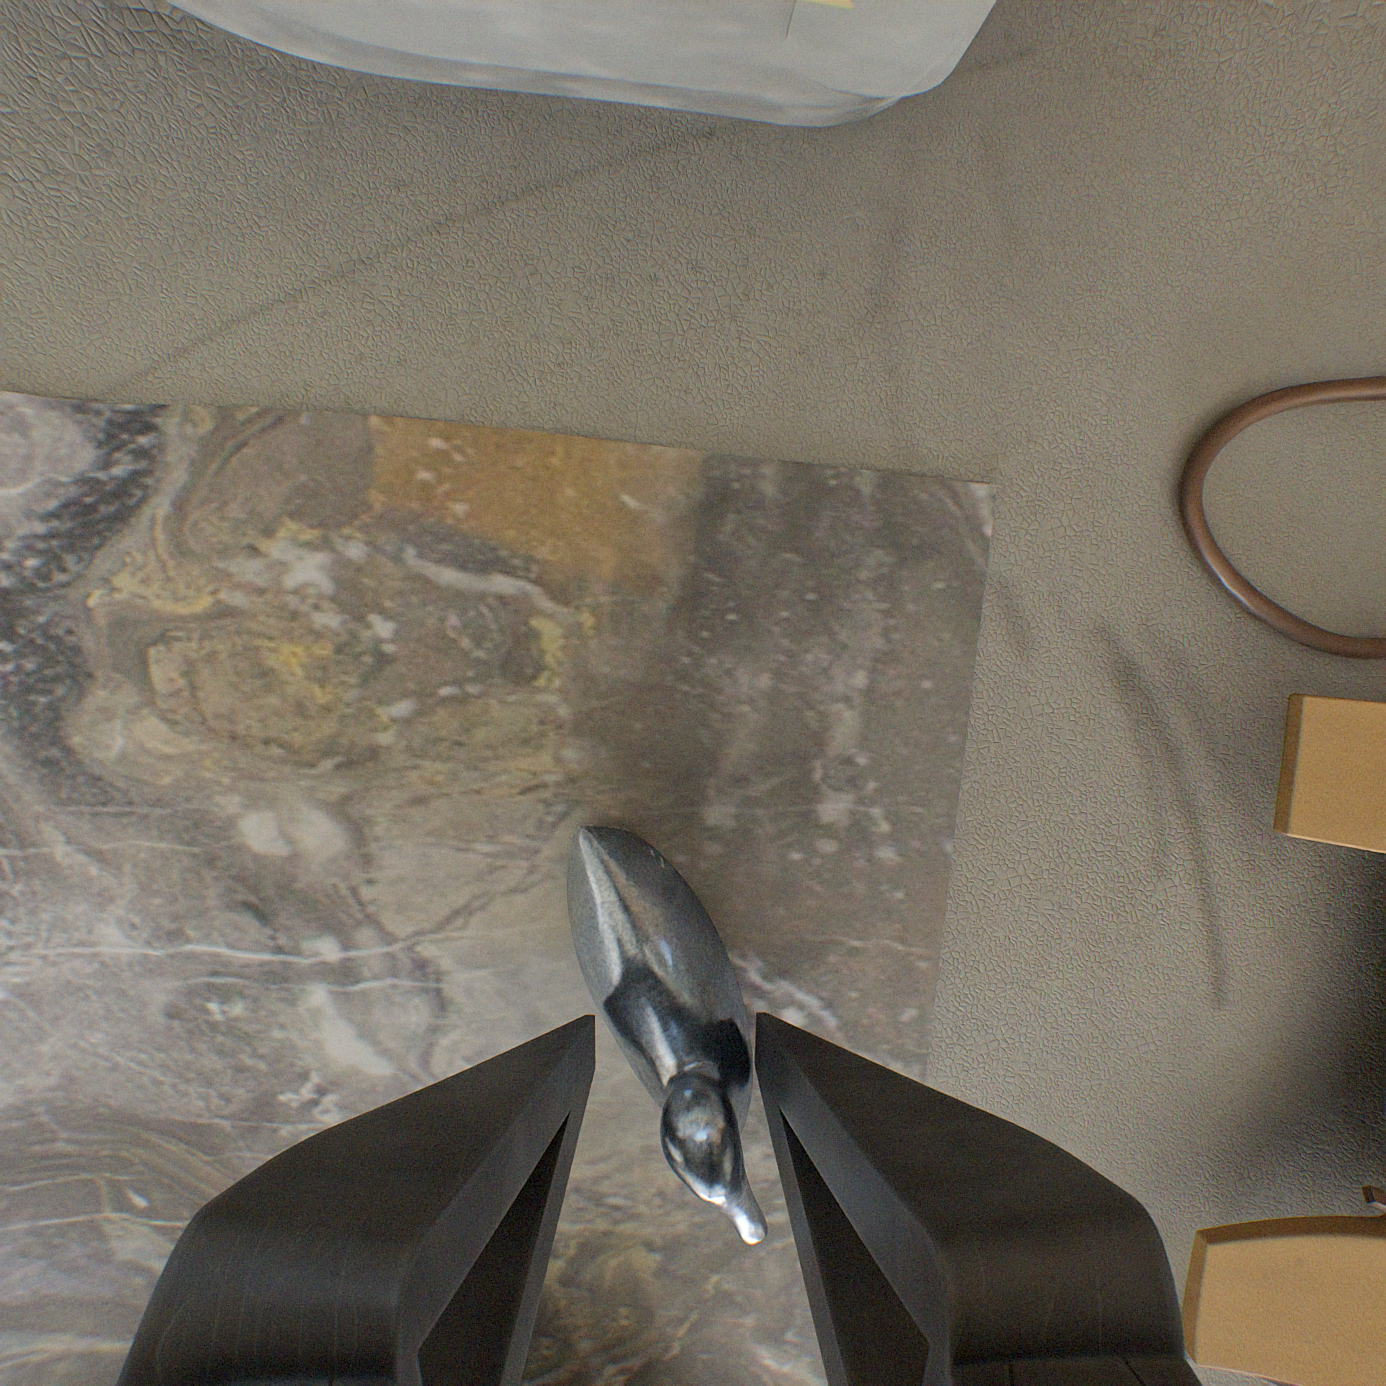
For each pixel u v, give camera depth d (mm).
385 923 137
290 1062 138
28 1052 134
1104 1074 150
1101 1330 60
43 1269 138
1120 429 139
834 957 143
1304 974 152
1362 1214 159
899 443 136
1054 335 136
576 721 136
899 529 137
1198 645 143
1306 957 152
